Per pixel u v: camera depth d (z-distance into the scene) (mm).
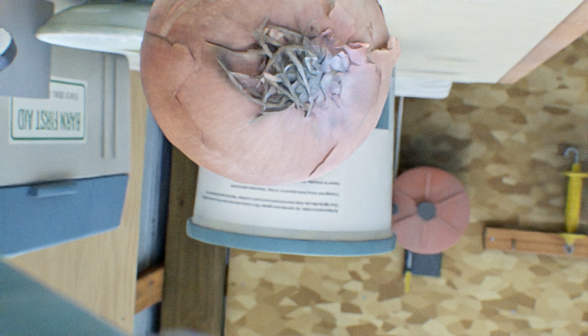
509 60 621
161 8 250
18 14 454
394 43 260
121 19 400
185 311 2410
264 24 234
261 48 234
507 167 2381
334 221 532
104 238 1568
